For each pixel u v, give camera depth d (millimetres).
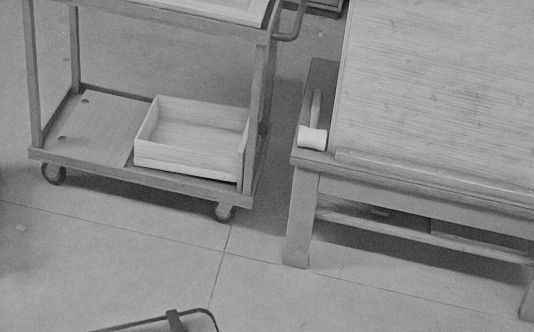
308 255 2891
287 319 2648
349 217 2768
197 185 2819
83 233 2839
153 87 3596
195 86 3643
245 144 2814
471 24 2321
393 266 2900
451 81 2421
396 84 2458
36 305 2566
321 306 2710
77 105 3117
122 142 2974
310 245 2933
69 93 3184
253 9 2573
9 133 3221
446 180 2546
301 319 2655
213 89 3642
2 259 2699
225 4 2592
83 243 2802
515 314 2791
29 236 2796
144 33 3949
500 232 2610
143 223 2915
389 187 2600
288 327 2622
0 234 2787
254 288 2736
